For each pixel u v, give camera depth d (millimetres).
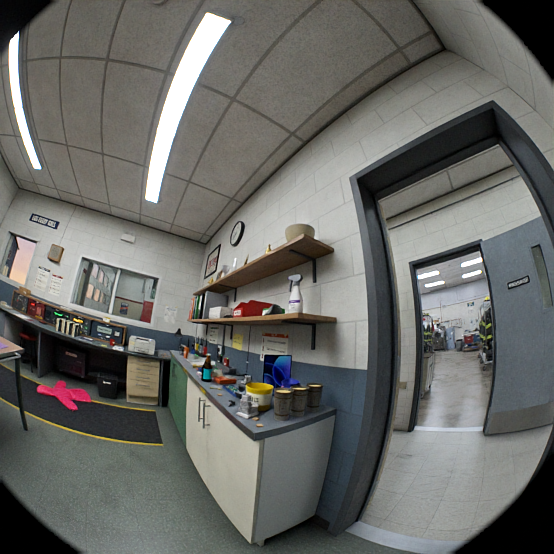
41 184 1631
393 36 451
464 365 3377
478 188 1296
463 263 5656
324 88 1027
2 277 1151
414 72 610
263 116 1333
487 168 1073
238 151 1721
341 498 446
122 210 2664
